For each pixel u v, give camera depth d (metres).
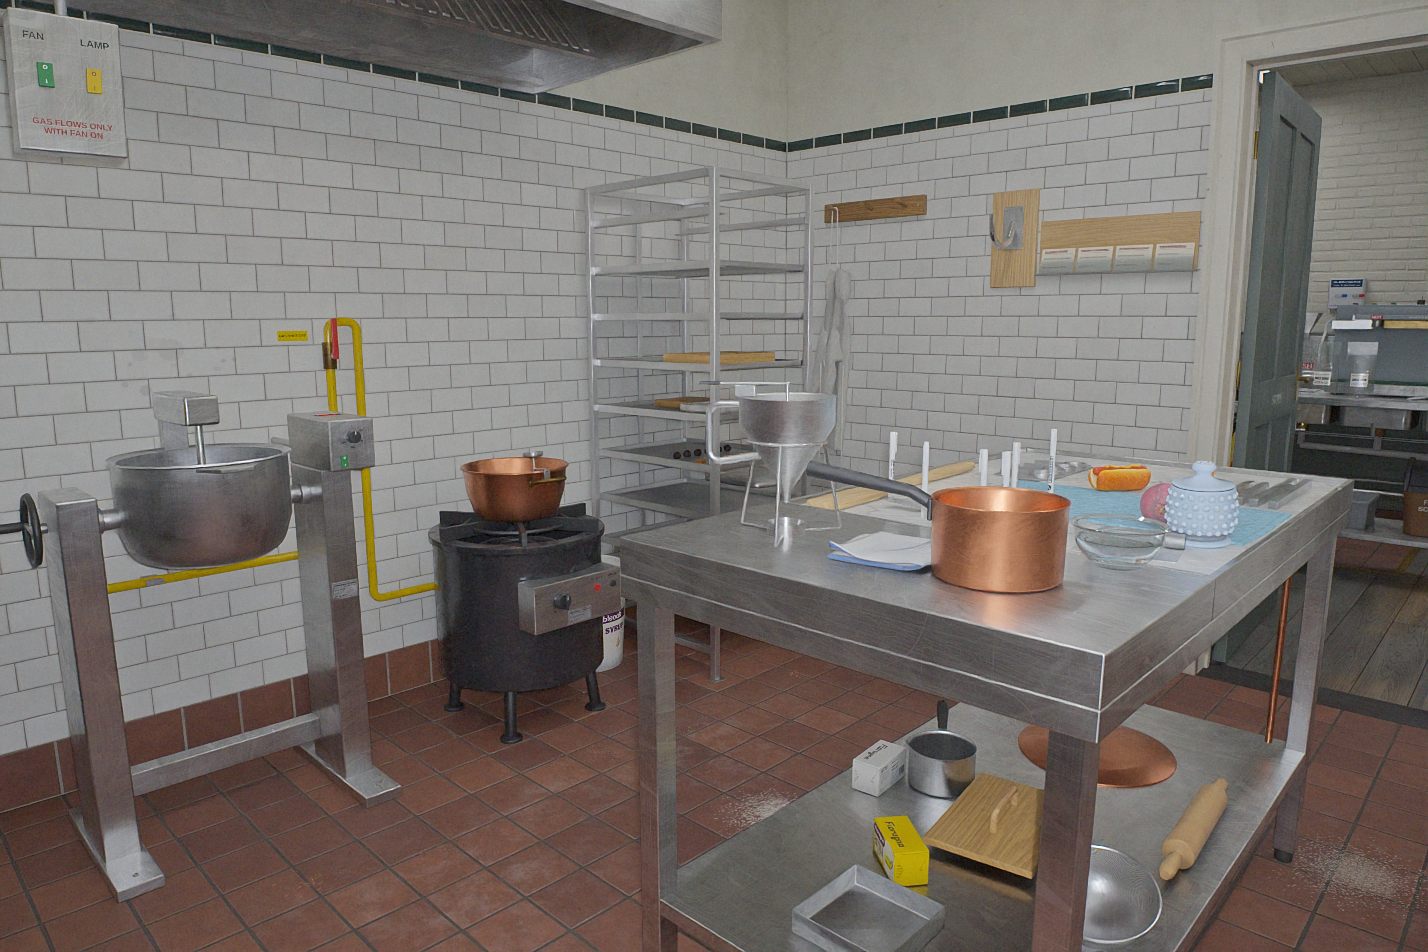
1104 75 3.173
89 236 2.294
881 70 3.788
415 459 3.031
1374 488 5.981
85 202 2.278
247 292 2.590
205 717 2.636
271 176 2.598
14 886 1.985
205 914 1.907
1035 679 0.985
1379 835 2.166
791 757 2.628
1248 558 1.318
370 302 2.857
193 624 2.587
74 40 1.453
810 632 1.200
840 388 4.055
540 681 2.704
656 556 1.395
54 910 1.906
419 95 2.891
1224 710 2.901
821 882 1.572
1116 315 3.252
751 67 3.953
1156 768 1.934
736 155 3.949
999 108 3.452
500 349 3.217
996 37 3.427
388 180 2.851
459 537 2.717
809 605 1.195
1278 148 3.112
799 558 1.313
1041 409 3.491
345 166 2.748
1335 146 5.892
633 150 3.539
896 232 3.836
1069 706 0.961
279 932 1.854
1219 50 2.893
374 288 2.861
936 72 3.617
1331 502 1.759
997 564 1.130
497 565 2.625
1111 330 3.270
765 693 3.080
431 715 2.910
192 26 2.384
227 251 2.539
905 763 1.939
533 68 3.151
